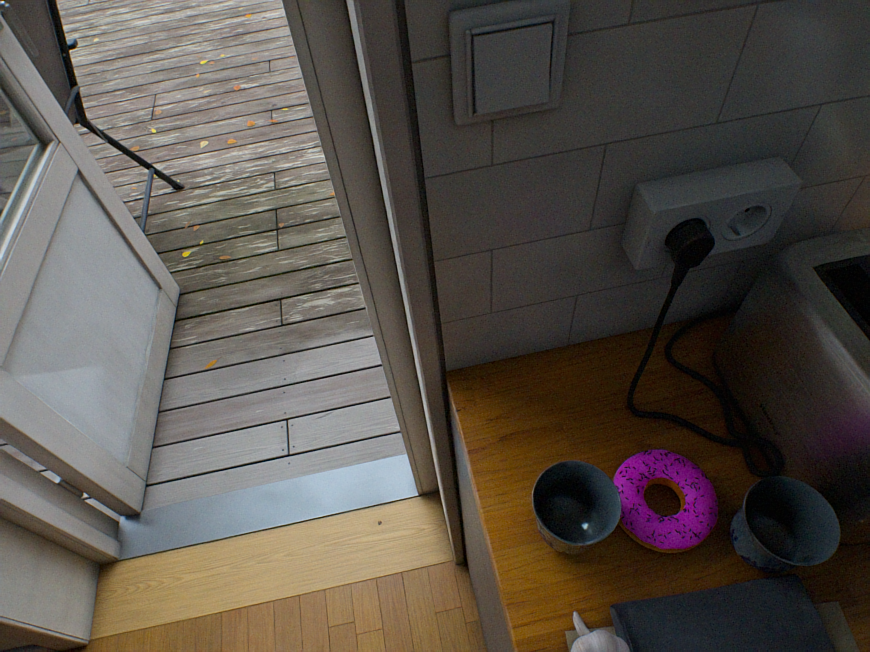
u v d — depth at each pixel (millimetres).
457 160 465
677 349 708
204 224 2285
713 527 579
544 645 530
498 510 609
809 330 505
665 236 532
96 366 1493
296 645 1360
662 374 689
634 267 565
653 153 499
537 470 631
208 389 1816
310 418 1724
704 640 516
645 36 410
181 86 2943
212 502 1587
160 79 3006
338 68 583
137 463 1601
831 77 470
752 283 694
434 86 410
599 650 478
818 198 591
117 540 1521
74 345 1411
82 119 2053
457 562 1424
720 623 523
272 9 3385
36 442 1207
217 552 1507
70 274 1437
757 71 452
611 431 651
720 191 509
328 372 1816
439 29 378
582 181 509
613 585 555
